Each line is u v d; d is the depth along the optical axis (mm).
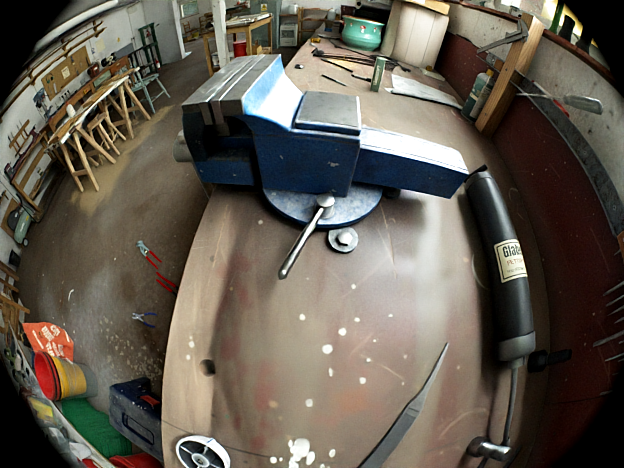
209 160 222
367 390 176
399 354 194
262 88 164
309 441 146
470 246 259
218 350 187
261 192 279
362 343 200
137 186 1370
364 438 148
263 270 231
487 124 388
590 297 112
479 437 123
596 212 115
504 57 279
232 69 168
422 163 216
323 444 145
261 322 205
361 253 246
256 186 283
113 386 479
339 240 241
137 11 1509
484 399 156
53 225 1119
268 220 260
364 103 409
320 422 158
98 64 1399
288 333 202
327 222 244
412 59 603
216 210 263
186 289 213
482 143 397
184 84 2314
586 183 134
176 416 141
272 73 179
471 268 243
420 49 553
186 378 166
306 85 438
